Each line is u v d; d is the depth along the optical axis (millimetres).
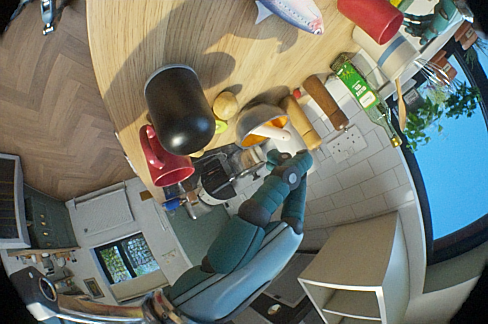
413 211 277
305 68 314
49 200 906
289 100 406
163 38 121
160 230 2121
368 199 429
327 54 290
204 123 152
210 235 1379
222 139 470
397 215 309
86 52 451
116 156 1518
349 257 322
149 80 153
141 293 1399
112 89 132
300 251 776
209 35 147
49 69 291
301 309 324
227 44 173
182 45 142
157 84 148
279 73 292
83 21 284
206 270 62
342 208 530
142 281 1555
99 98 792
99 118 933
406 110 297
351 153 453
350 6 126
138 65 131
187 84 156
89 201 1612
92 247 1329
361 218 460
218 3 111
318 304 327
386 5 79
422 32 71
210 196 1051
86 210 1519
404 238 288
